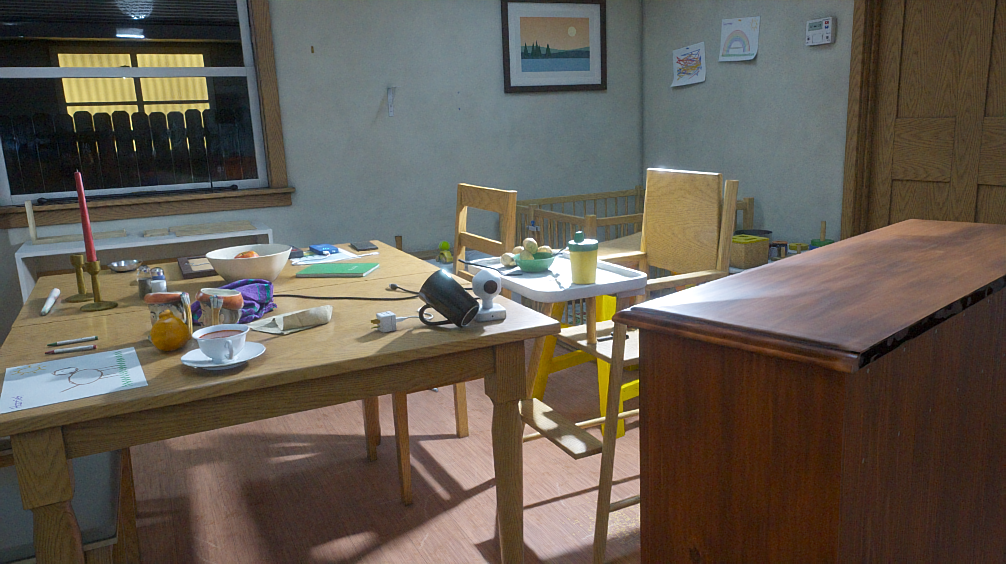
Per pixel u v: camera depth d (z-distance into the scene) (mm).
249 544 2249
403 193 4253
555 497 2437
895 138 3361
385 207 4221
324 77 3962
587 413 3096
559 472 2603
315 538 2263
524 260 2065
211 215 3837
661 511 1223
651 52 4693
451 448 2825
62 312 1919
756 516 1094
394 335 1590
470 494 2479
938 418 1223
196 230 3590
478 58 4311
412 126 4210
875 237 1683
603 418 2511
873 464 1062
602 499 1941
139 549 2254
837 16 3473
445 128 4295
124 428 1359
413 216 4301
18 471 1290
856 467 1022
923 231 1731
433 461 2726
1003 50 2931
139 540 2302
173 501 2528
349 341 1561
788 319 1083
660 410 1189
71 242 3389
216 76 3820
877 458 1069
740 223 4187
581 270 1912
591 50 4607
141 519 2424
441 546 2190
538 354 2309
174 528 2359
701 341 1110
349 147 4079
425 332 1602
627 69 4749
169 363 1469
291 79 3893
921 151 3261
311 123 3972
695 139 4430
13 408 1266
